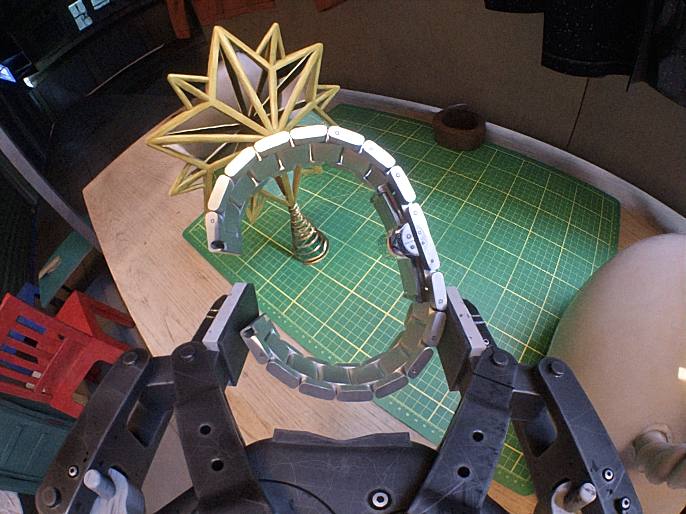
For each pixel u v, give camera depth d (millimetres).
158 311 380
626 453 78
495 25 338
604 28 163
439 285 100
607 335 122
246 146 240
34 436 616
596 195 337
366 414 258
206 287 387
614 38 170
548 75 341
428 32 427
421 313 113
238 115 203
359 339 302
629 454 76
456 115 464
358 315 318
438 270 329
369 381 104
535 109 404
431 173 424
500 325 275
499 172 400
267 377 298
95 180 750
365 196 421
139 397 70
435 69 483
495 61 390
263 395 287
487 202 371
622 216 308
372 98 608
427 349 99
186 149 204
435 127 448
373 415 256
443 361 99
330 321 321
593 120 333
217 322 90
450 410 240
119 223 545
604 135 333
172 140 186
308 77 237
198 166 215
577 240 306
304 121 264
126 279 435
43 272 1090
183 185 218
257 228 429
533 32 304
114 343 861
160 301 390
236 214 118
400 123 520
